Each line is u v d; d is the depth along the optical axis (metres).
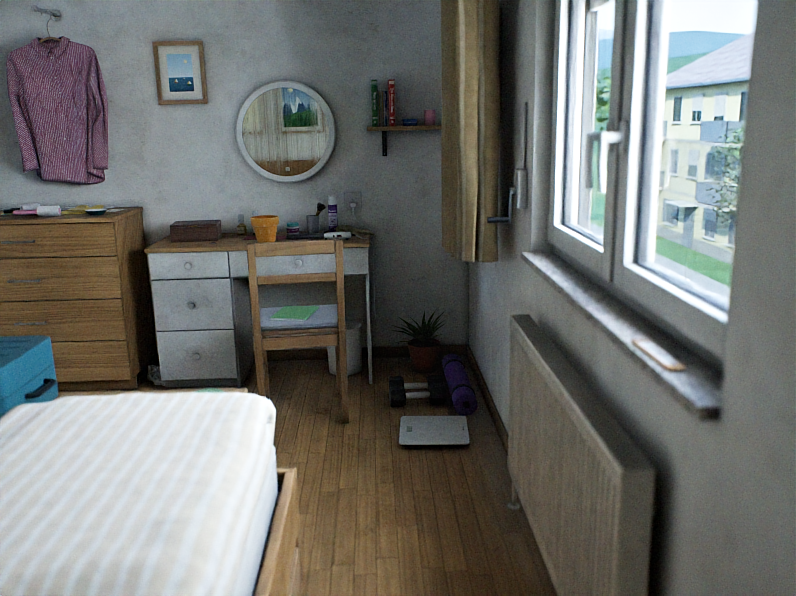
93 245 3.610
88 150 3.843
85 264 3.631
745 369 1.067
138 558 1.207
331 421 3.381
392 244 4.133
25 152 3.824
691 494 1.266
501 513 2.560
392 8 3.831
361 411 3.489
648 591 1.486
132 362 3.808
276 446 3.133
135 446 1.646
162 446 1.642
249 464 1.607
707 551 1.210
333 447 3.110
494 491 2.712
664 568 1.397
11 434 1.742
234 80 3.894
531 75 2.419
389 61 3.894
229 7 3.806
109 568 1.189
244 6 3.807
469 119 2.633
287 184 4.034
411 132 3.987
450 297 4.217
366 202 4.071
